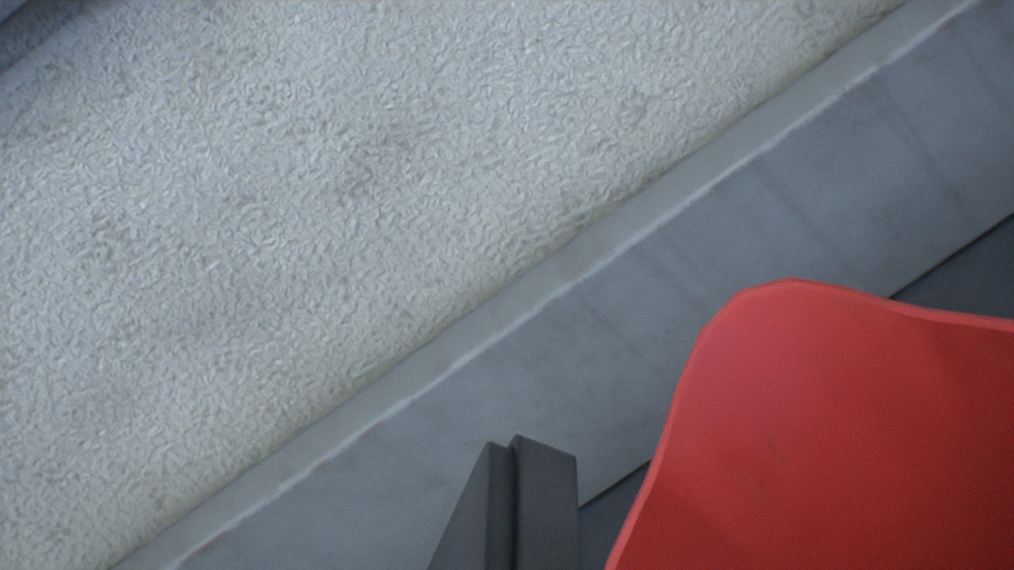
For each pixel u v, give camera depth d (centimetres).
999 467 42.7
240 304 55.2
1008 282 58.4
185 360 56.0
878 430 42.3
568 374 58.1
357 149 52.8
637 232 55.4
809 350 41.3
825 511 43.1
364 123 52.3
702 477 41.1
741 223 56.1
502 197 55.5
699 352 40.9
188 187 52.0
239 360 56.6
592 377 58.5
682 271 56.7
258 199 53.0
